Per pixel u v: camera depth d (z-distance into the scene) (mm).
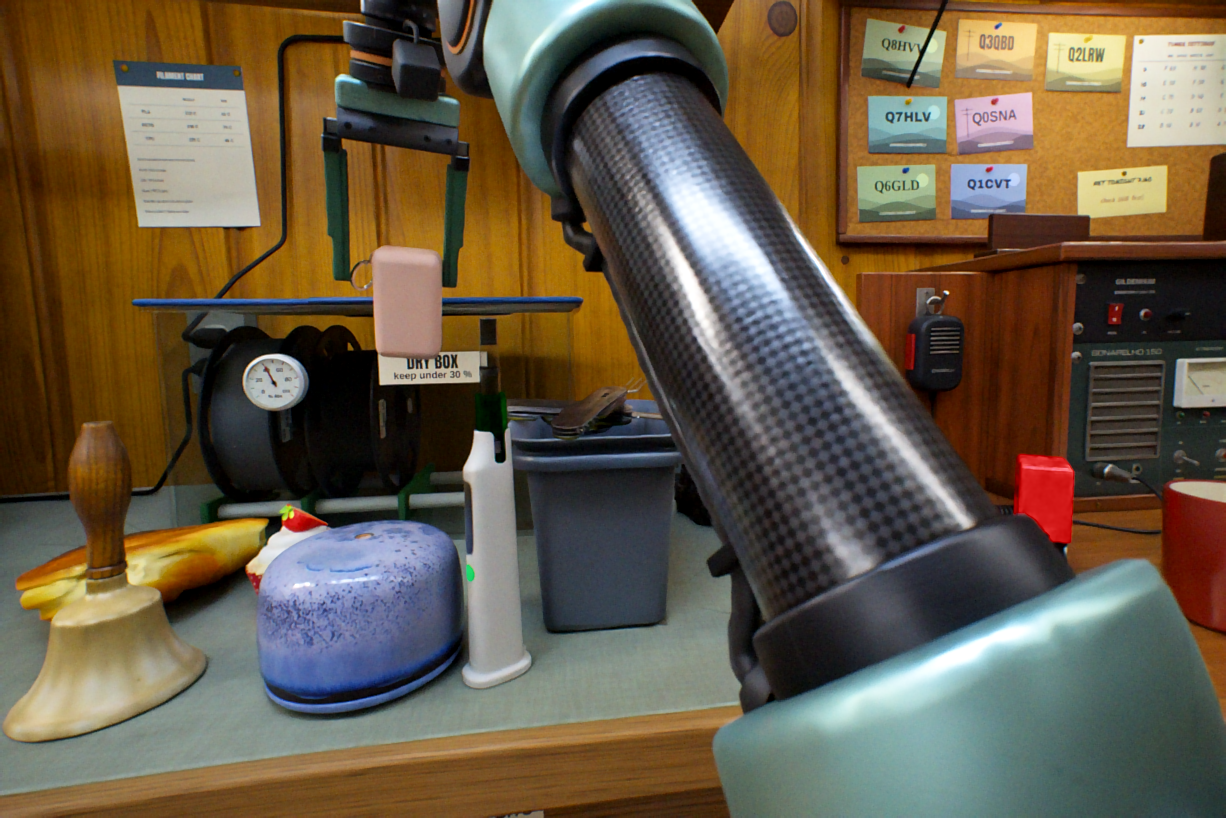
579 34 129
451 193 467
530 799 298
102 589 340
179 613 447
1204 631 419
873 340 98
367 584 318
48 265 798
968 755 57
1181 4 978
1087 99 959
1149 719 61
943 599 69
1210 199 779
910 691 60
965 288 742
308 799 283
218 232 817
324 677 312
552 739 299
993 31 926
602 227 125
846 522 79
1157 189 989
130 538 487
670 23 134
